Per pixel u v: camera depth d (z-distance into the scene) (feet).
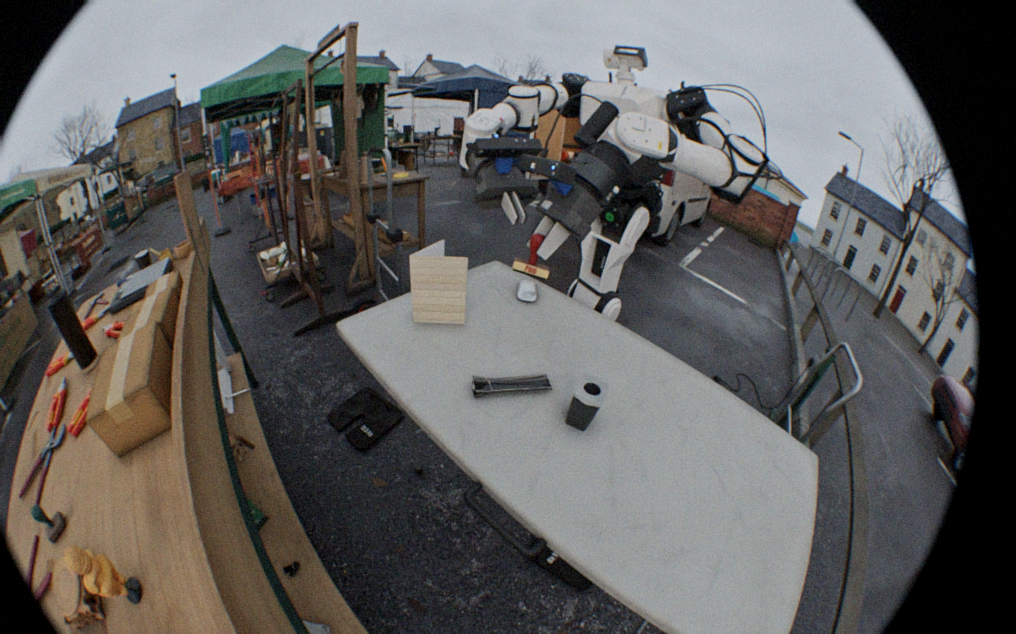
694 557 1.092
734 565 0.986
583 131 1.375
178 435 0.795
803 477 1.296
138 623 0.339
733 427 1.759
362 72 11.954
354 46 4.220
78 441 0.825
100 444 0.898
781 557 0.908
